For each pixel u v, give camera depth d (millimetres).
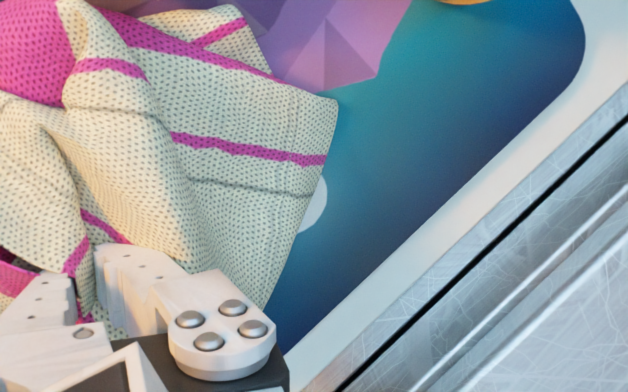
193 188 266
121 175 224
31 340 180
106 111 225
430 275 361
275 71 284
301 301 319
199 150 266
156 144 229
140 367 139
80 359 174
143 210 229
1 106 226
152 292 195
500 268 354
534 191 364
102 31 225
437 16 297
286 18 279
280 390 173
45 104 239
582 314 325
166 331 198
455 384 327
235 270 274
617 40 332
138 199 227
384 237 322
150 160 226
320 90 292
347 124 300
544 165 361
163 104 257
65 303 210
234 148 272
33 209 233
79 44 234
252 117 269
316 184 302
